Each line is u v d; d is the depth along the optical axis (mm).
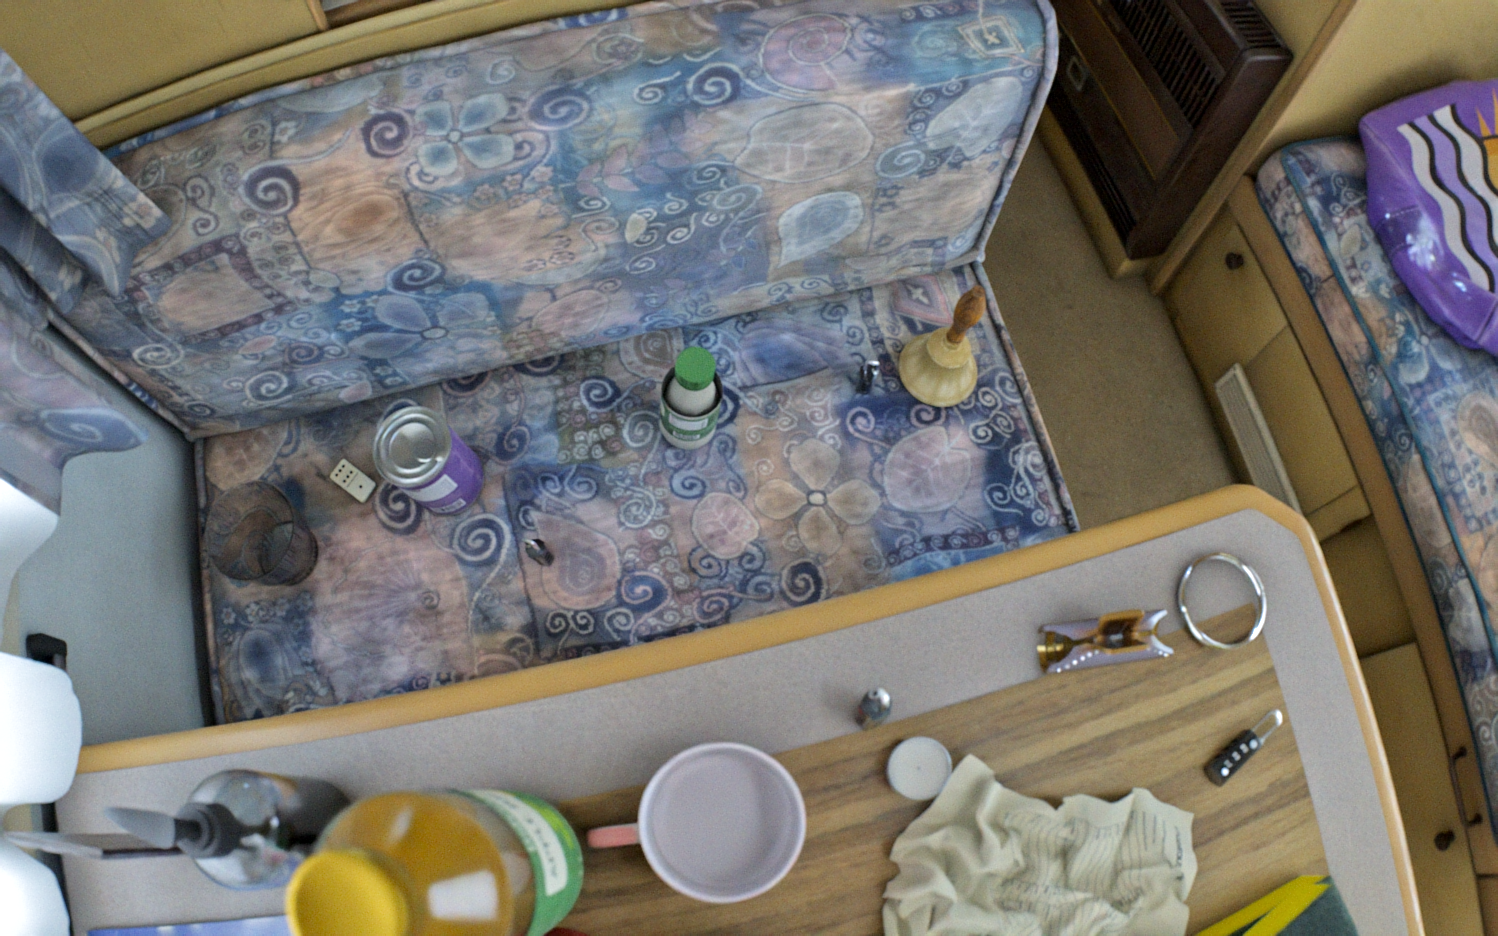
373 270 706
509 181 657
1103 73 1269
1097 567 575
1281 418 1169
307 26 608
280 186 613
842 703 547
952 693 548
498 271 750
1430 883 902
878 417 905
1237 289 1208
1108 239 1441
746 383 916
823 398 912
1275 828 503
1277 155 1051
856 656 558
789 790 490
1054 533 870
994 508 869
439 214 666
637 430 893
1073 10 1291
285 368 805
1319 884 454
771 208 783
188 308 676
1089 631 529
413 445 777
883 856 510
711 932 494
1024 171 1553
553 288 795
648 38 642
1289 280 1080
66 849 350
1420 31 861
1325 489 1094
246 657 818
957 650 558
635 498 868
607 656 563
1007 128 752
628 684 553
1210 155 1127
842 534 866
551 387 912
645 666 558
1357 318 952
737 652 561
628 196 707
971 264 977
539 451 885
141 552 769
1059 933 472
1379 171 943
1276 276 1106
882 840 514
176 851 418
